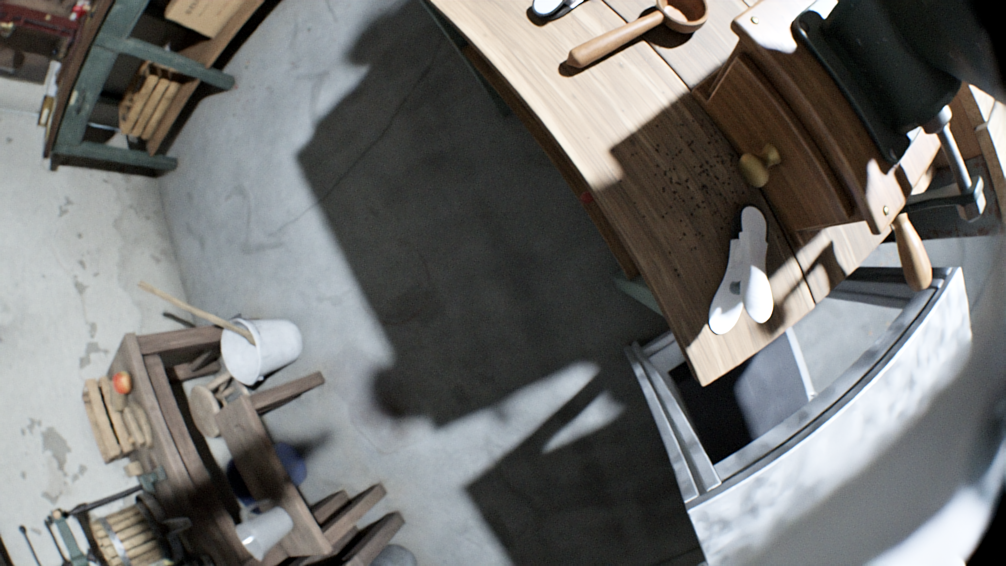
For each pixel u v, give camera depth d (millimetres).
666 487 835
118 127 1789
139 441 868
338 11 1275
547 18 233
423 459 1180
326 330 1332
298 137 1367
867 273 252
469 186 1075
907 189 65
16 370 823
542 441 1005
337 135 1281
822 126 92
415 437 1189
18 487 616
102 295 1346
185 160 1777
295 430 1442
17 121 1090
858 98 73
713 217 196
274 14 1453
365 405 1272
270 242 1448
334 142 1287
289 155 1390
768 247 178
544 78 241
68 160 1391
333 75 1286
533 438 1016
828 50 77
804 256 164
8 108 1022
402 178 1170
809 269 162
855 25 50
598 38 205
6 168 1001
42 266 1098
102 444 994
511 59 251
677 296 210
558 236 971
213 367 1615
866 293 251
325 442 1370
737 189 187
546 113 243
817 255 158
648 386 556
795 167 127
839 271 149
